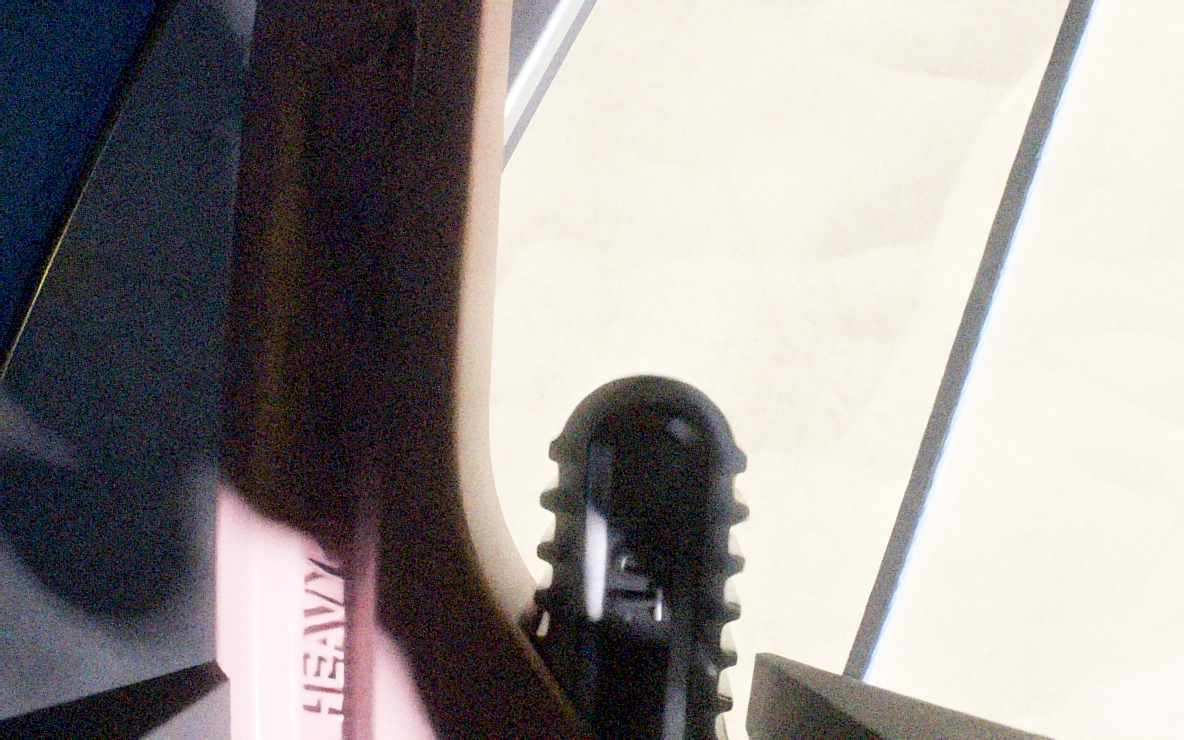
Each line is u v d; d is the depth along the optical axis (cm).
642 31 19.0
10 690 19.5
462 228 8.1
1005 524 16.8
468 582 8.1
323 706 8.6
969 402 17.1
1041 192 16.9
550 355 19.1
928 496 17.0
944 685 16.9
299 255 8.4
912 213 17.5
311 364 8.5
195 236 18.8
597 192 19.0
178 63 19.2
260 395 8.2
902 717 7.5
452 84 8.1
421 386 8.1
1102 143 16.7
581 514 8.4
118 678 18.7
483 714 8.1
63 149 22.0
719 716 9.0
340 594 8.6
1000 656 16.7
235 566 8.3
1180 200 16.2
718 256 18.4
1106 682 16.1
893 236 17.6
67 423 19.4
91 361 19.3
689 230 18.5
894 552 17.3
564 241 19.1
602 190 19.0
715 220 18.4
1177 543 16.0
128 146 19.4
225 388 8.2
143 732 6.6
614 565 8.5
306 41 8.2
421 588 8.1
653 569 8.5
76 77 22.1
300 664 8.6
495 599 8.2
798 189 18.0
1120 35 16.6
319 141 8.4
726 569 8.3
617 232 18.9
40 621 19.3
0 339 22.2
